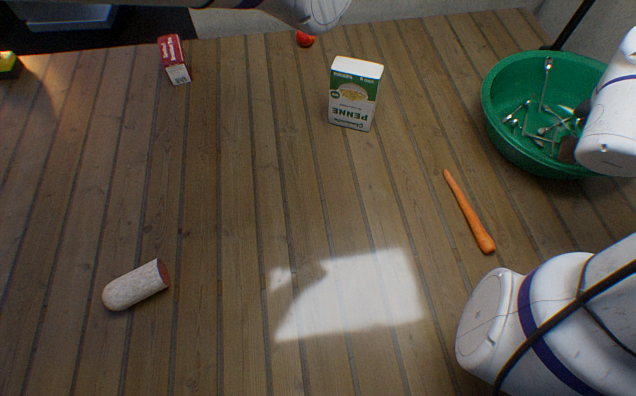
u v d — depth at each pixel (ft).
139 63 3.558
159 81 3.416
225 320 2.248
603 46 3.532
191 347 2.167
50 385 2.068
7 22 6.276
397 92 3.302
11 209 2.690
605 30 3.487
